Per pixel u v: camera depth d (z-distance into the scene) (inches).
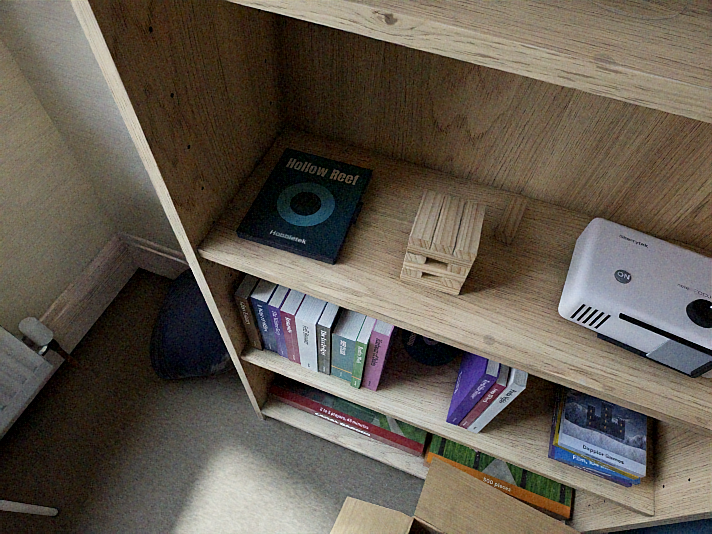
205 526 41.95
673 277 20.14
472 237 19.46
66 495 42.76
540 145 23.11
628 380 19.86
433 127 24.55
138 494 43.13
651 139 20.86
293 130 28.02
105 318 53.26
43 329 42.64
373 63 22.85
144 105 15.99
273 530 42.07
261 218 23.23
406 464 42.70
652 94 9.52
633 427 30.06
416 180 26.14
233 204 24.36
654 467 30.78
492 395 25.88
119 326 52.78
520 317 21.36
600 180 23.45
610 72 9.48
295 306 27.49
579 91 20.32
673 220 23.76
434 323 20.93
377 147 27.05
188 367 43.13
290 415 44.68
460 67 21.41
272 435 46.84
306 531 42.17
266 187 24.47
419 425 31.62
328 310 27.46
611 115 20.65
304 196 24.25
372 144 27.01
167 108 17.19
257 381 40.43
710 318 18.54
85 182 45.72
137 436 46.07
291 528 42.24
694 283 20.01
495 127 23.22
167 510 42.52
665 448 30.31
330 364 31.67
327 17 10.75
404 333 35.43
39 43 32.67
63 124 39.67
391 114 24.86
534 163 24.06
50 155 40.90
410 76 22.69
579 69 9.65
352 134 26.96
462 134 24.25
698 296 19.63
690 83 9.14
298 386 44.57
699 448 27.18
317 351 30.41
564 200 25.23
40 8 29.99
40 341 42.94
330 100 25.59
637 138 21.05
